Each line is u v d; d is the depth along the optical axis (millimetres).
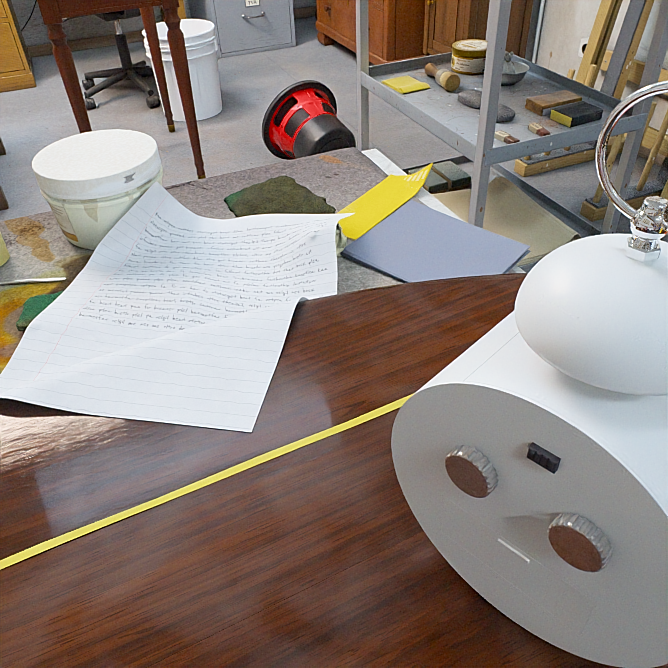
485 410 190
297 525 275
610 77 2202
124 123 2827
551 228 1697
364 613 243
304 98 2231
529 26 2643
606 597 192
